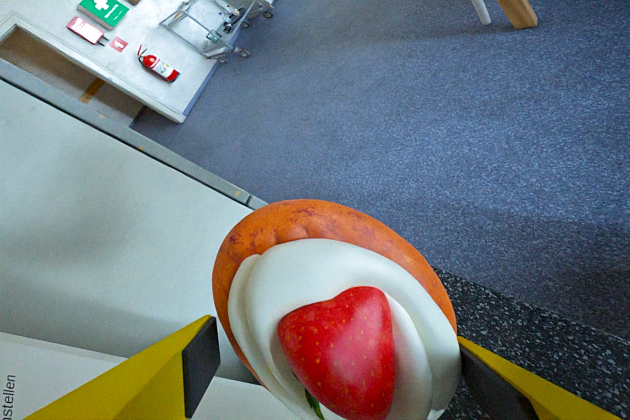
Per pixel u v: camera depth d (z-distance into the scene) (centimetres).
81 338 26.5
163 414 6.3
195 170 33.9
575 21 101.4
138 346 28.8
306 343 6.9
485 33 122.8
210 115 265.8
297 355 6.9
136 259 29.6
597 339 18.8
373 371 6.4
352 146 134.8
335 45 194.8
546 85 95.7
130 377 6.3
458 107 111.5
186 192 33.0
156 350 7.6
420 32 148.8
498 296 23.0
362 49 172.7
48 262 25.9
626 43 87.9
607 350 18.3
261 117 204.0
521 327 21.2
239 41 335.3
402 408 6.6
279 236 9.4
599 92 85.3
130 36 287.2
